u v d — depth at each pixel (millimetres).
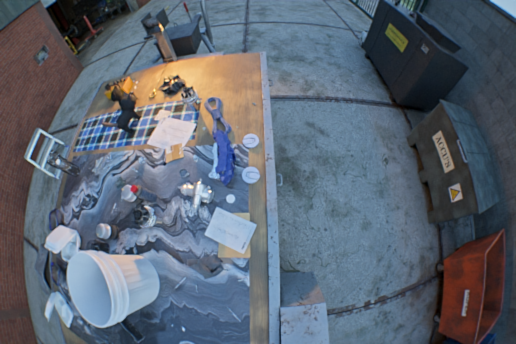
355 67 1988
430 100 1425
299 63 2003
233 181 890
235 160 934
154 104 1136
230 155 820
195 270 713
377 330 872
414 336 736
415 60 1160
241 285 697
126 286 463
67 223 804
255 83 1157
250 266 731
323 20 2601
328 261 1163
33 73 1244
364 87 1832
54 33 1371
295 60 2030
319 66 1978
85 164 977
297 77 1893
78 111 1985
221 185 884
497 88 541
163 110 1104
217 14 2806
